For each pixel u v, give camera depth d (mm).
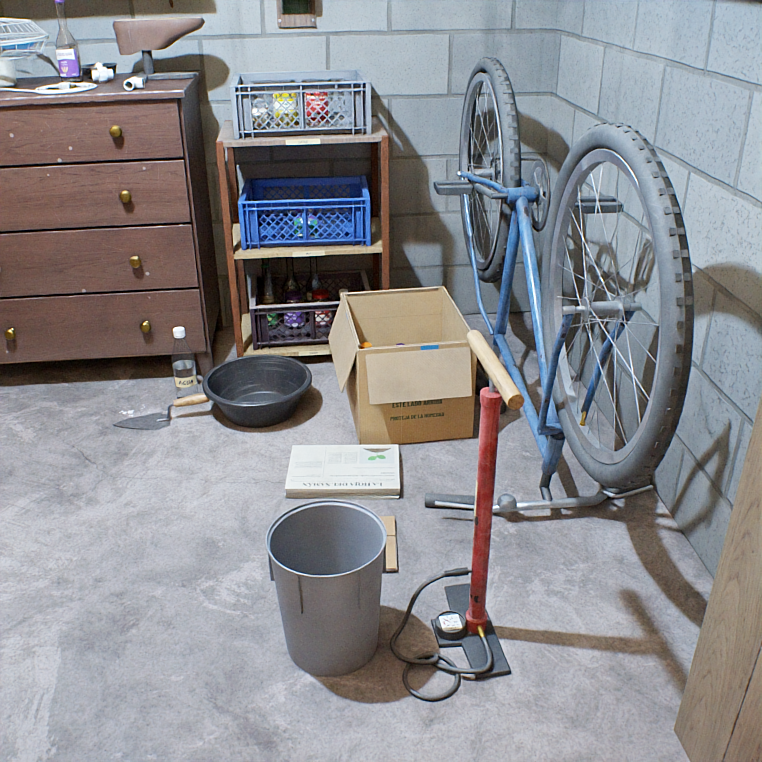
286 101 2280
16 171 2178
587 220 2391
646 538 1851
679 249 1155
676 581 1721
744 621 1123
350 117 2549
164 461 2156
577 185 1571
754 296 1506
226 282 2854
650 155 1230
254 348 2617
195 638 1591
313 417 2355
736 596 1141
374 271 2861
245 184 2591
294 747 1366
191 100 2356
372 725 1406
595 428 2285
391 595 1697
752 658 1107
